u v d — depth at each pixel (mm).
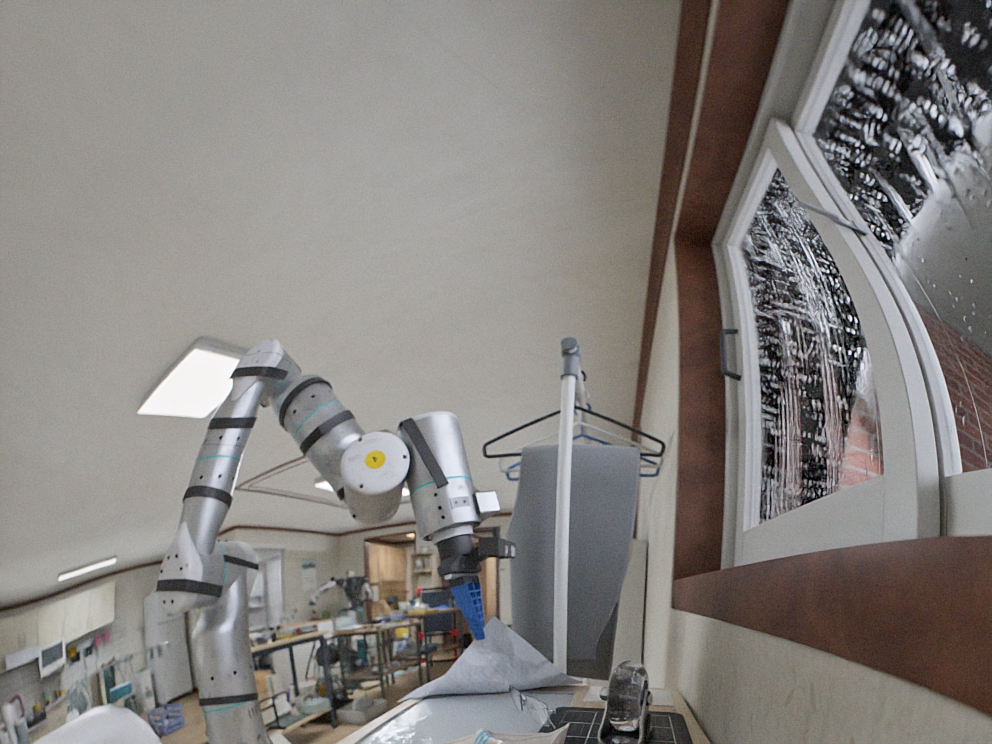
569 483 655
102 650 1996
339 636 3051
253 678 549
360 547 5686
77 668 1424
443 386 1621
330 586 4838
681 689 724
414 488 459
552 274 756
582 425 778
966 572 94
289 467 2184
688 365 606
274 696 2589
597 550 757
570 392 580
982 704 97
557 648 763
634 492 708
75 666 1367
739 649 386
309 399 358
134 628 2705
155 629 2956
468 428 2310
